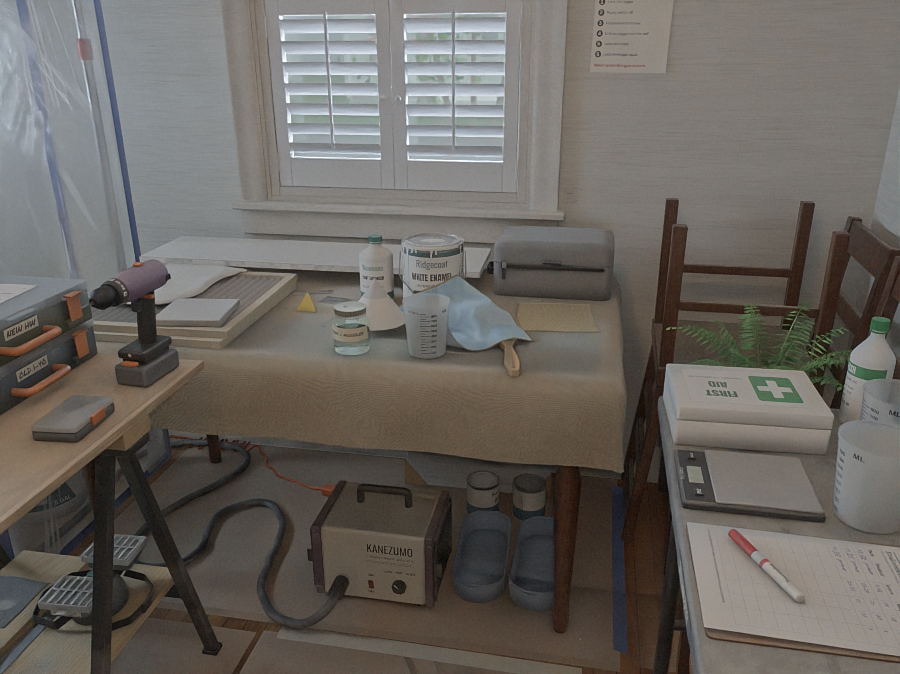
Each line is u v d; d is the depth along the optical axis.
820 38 2.150
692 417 1.323
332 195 2.590
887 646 0.898
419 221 2.543
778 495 1.165
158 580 1.821
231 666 1.940
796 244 2.277
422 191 2.525
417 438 1.792
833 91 2.190
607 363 1.778
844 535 1.104
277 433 1.866
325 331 1.985
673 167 2.344
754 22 2.167
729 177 2.323
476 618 2.089
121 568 1.752
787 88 2.209
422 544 2.044
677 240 1.986
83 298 1.683
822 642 0.902
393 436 1.797
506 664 1.936
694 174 2.339
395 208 2.511
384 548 2.069
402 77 2.411
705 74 2.237
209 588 2.213
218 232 2.717
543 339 1.922
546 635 2.029
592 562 2.306
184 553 2.363
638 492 2.267
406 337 1.941
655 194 2.382
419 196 2.533
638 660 1.949
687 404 1.326
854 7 2.110
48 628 1.679
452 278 2.039
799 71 2.188
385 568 2.093
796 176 2.287
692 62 2.232
